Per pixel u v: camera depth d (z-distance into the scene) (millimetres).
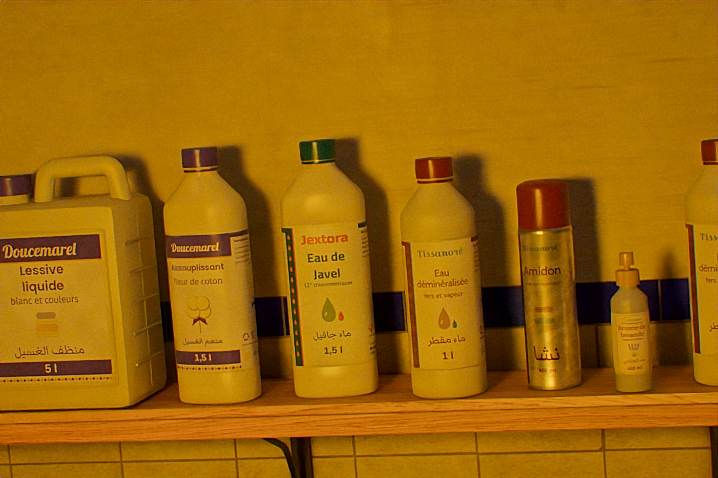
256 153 2090
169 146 2113
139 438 1930
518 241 1924
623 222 2005
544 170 2017
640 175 1994
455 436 2079
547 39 1998
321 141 1949
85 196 2071
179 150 2111
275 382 2089
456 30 2020
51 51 2132
